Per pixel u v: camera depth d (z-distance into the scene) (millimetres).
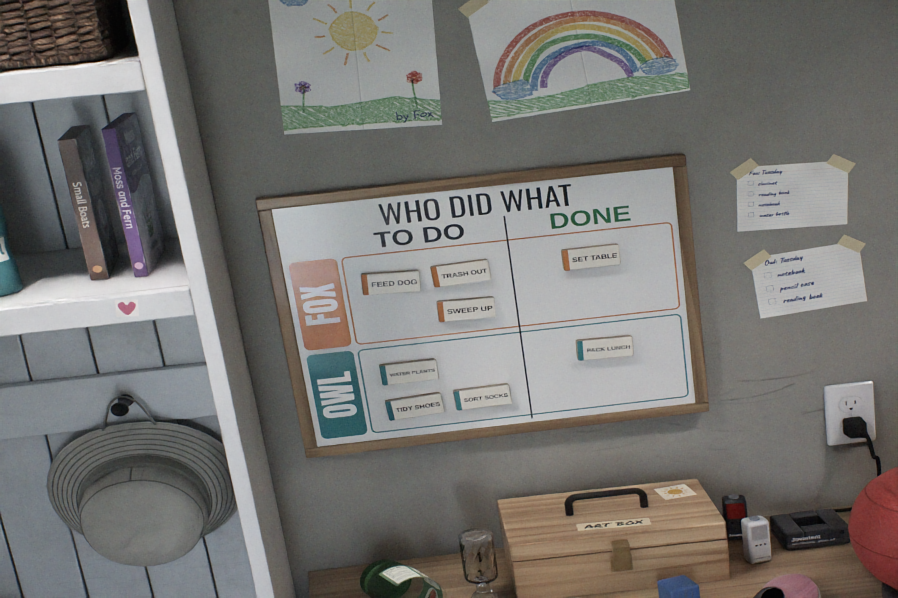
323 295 2020
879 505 1830
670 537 1987
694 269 2056
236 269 2012
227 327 1825
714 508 2033
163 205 1957
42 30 1587
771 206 2057
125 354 2020
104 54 1608
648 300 2069
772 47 1984
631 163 1996
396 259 2013
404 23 1924
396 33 1928
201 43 1908
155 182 1946
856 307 2122
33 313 1657
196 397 2030
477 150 1991
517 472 2154
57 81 1576
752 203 2053
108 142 1692
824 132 2031
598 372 2097
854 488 2218
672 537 1987
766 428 2171
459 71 1953
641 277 2057
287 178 1978
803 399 2161
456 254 2019
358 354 2053
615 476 2172
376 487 2140
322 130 1960
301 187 1984
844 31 1987
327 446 2090
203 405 2035
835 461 2200
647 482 2181
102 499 1926
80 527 2052
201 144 1933
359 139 1970
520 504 2110
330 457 2117
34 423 2019
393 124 1967
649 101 1992
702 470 2183
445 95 1962
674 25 1960
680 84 1987
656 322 2081
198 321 1680
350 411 2080
